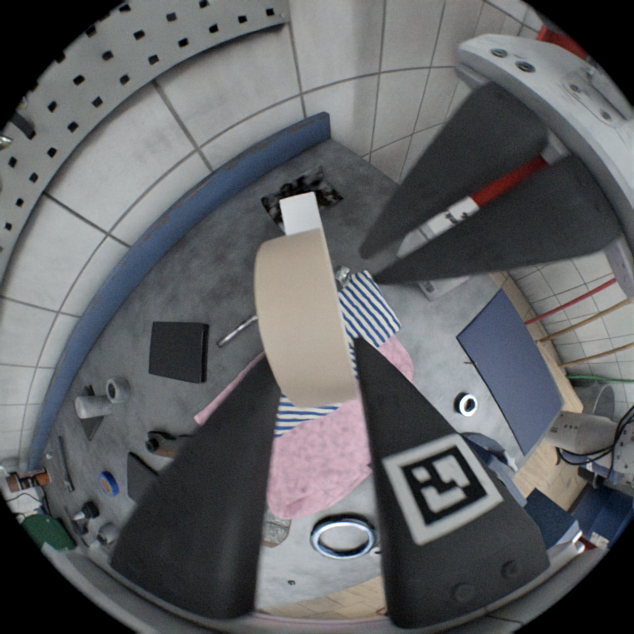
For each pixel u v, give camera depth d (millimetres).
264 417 68
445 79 334
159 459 250
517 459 213
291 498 181
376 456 53
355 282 276
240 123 248
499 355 248
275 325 78
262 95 221
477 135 58
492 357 248
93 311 257
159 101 138
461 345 257
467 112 57
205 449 54
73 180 123
